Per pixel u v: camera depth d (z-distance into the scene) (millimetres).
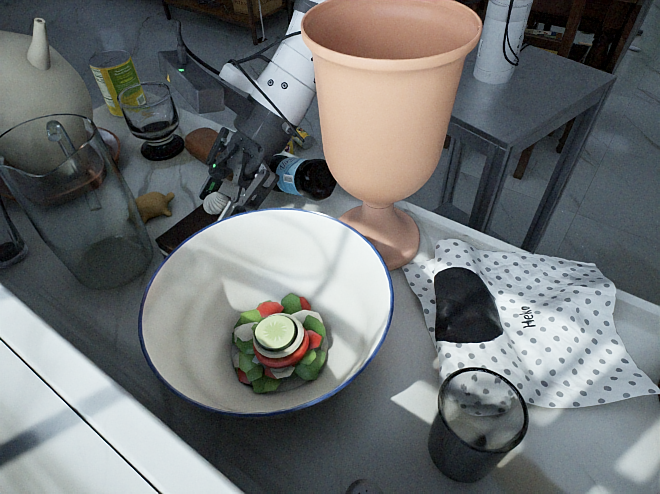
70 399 252
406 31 487
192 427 458
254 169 576
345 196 700
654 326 524
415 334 526
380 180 468
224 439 449
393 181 469
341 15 469
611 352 500
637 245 1812
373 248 472
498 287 567
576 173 2139
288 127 553
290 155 779
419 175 476
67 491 219
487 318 509
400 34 491
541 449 434
